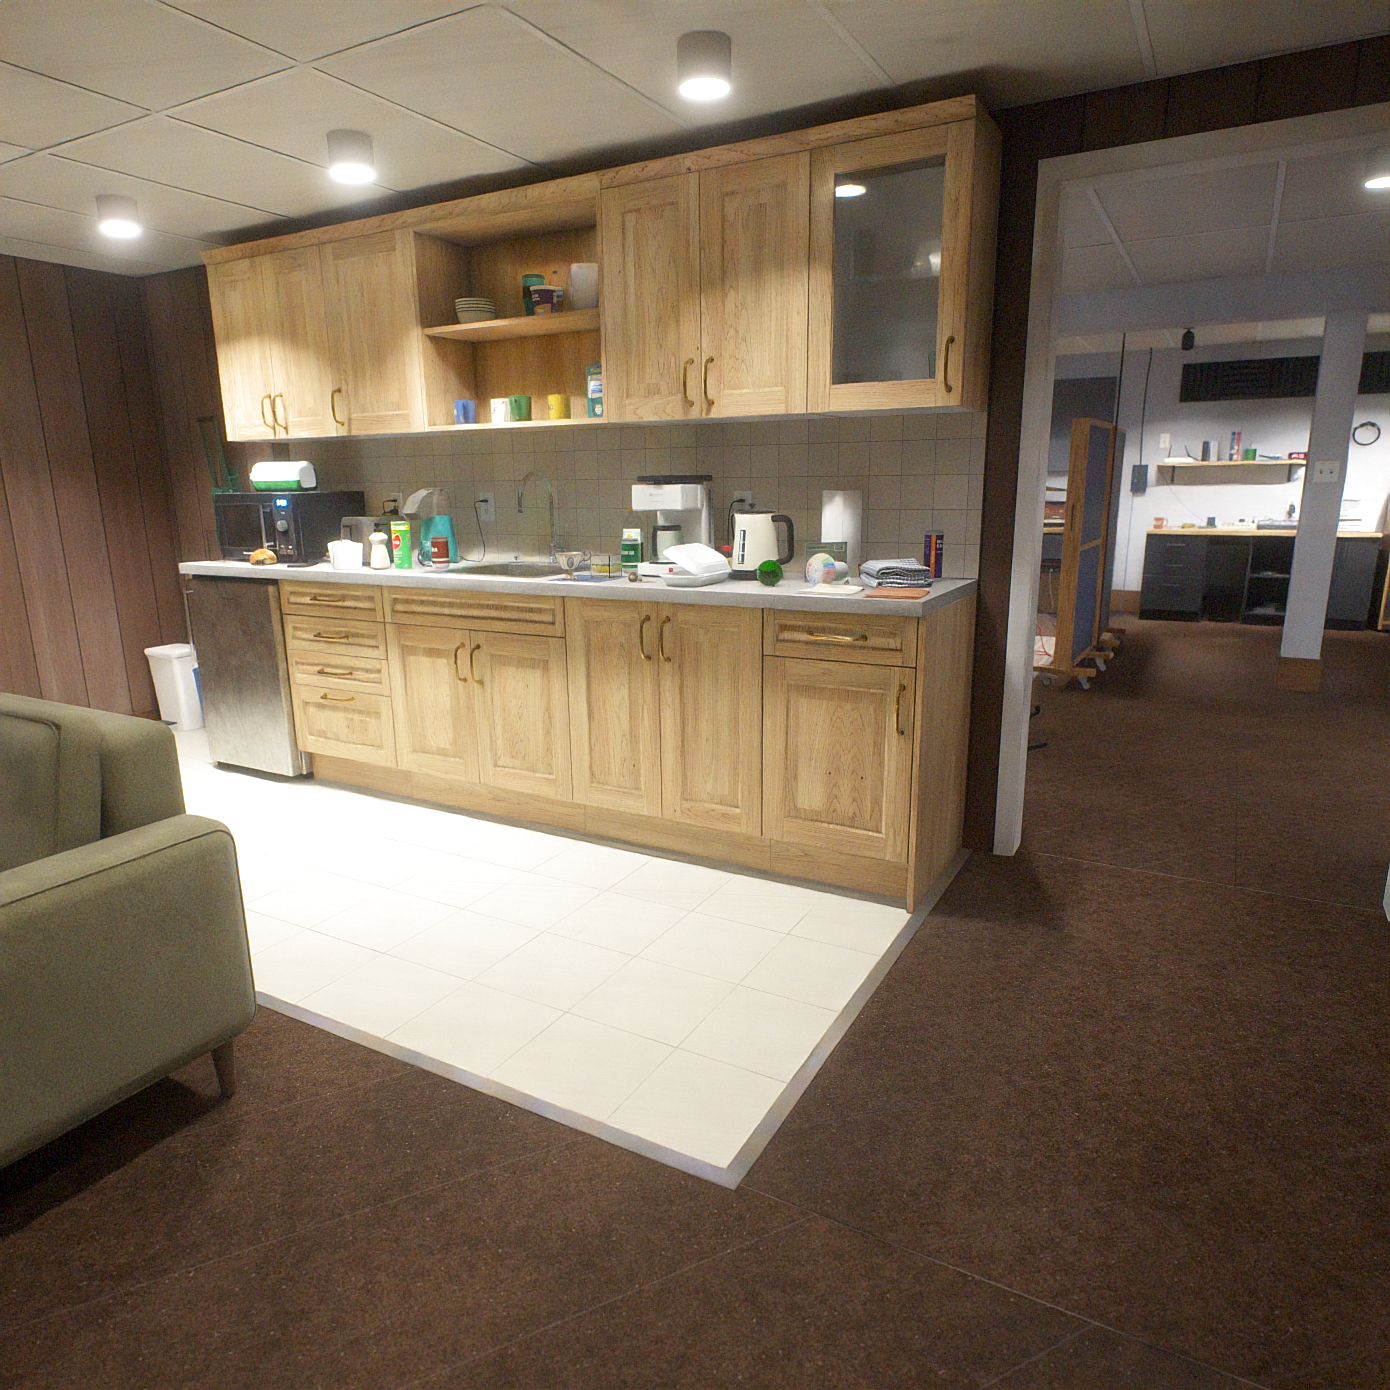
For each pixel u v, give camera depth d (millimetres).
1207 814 3489
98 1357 1379
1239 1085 1952
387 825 3497
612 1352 1376
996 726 3077
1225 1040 2106
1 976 1511
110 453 4694
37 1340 1408
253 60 2328
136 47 2250
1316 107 2359
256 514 3975
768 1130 1833
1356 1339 1379
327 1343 1397
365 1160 1772
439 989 2365
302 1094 1966
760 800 2900
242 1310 1454
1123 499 8415
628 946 2568
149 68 2364
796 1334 1400
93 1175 1744
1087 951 2506
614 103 2627
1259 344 7690
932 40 2274
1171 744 4387
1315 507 5191
